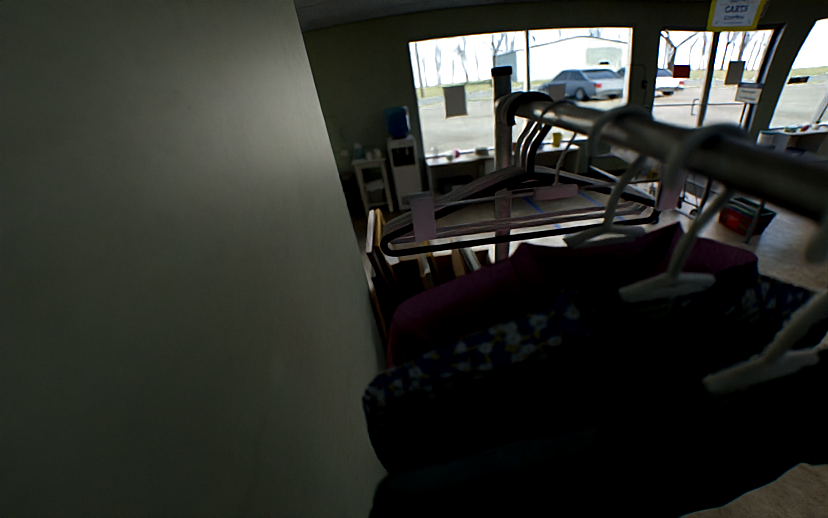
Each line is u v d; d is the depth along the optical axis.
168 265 0.248
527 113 0.343
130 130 0.218
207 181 0.320
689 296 0.214
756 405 0.177
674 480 0.220
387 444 0.319
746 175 0.116
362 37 3.255
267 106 0.513
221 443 0.265
